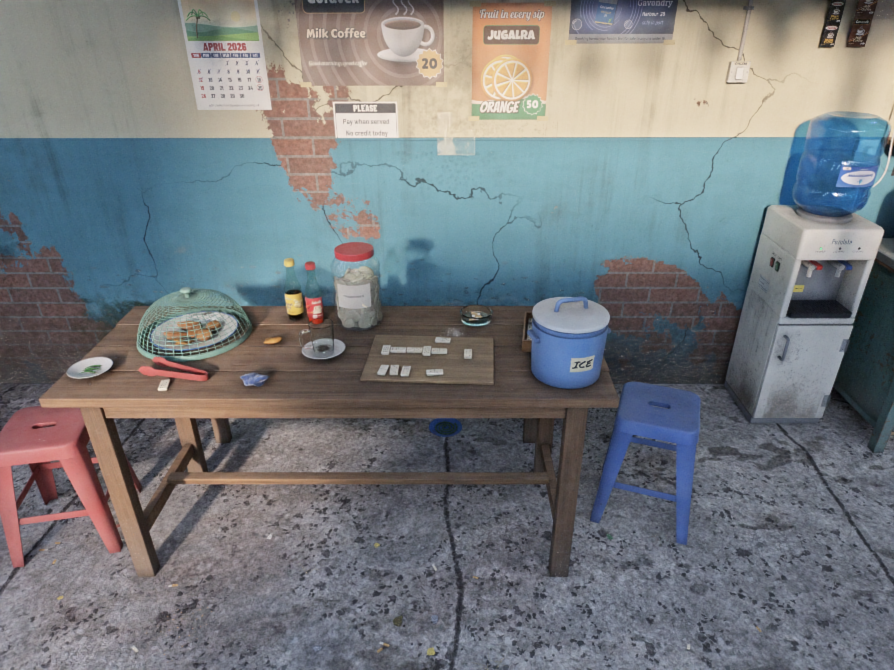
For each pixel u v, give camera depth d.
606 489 2.235
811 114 2.531
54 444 1.994
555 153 2.604
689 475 2.104
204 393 1.725
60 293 2.916
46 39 2.410
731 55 2.429
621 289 2.897
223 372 1.823
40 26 2.389
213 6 2.353
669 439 2.075
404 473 2.221
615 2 2.342
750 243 2.788
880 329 2.616
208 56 2.435
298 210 2.723
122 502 1.931
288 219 2.743
